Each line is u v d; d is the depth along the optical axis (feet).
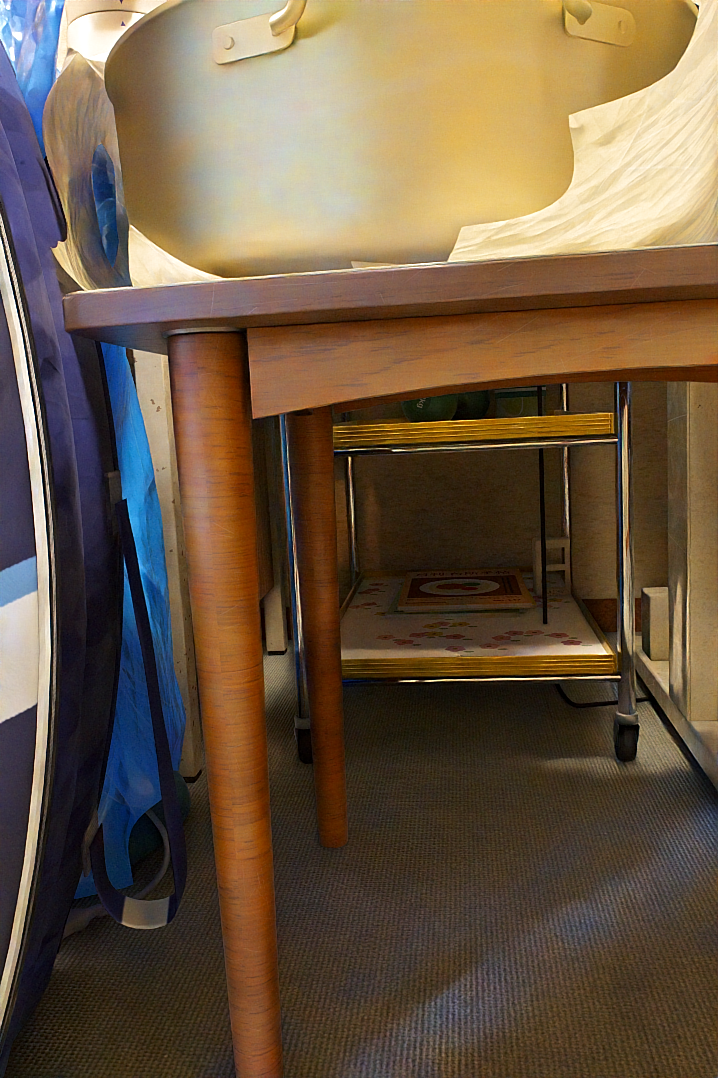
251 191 1.575
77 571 1.685
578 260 1.333
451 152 1.494
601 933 2.320
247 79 1.535
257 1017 1.752
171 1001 2.137
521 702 4.140
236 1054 1.784
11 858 1.520
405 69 1.468
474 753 3.563
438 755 3.561
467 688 4.386
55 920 1.974
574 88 1.527
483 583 4.562
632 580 3.250
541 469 3.841
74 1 3.241
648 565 5.234
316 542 2.696
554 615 4.070
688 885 2.525
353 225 1.534
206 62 1.571
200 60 1.578
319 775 2.817
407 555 5.381
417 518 5.344
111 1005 2.134
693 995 2.062
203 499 1.600
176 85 1.625
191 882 2.682
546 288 1.344
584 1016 2.011
